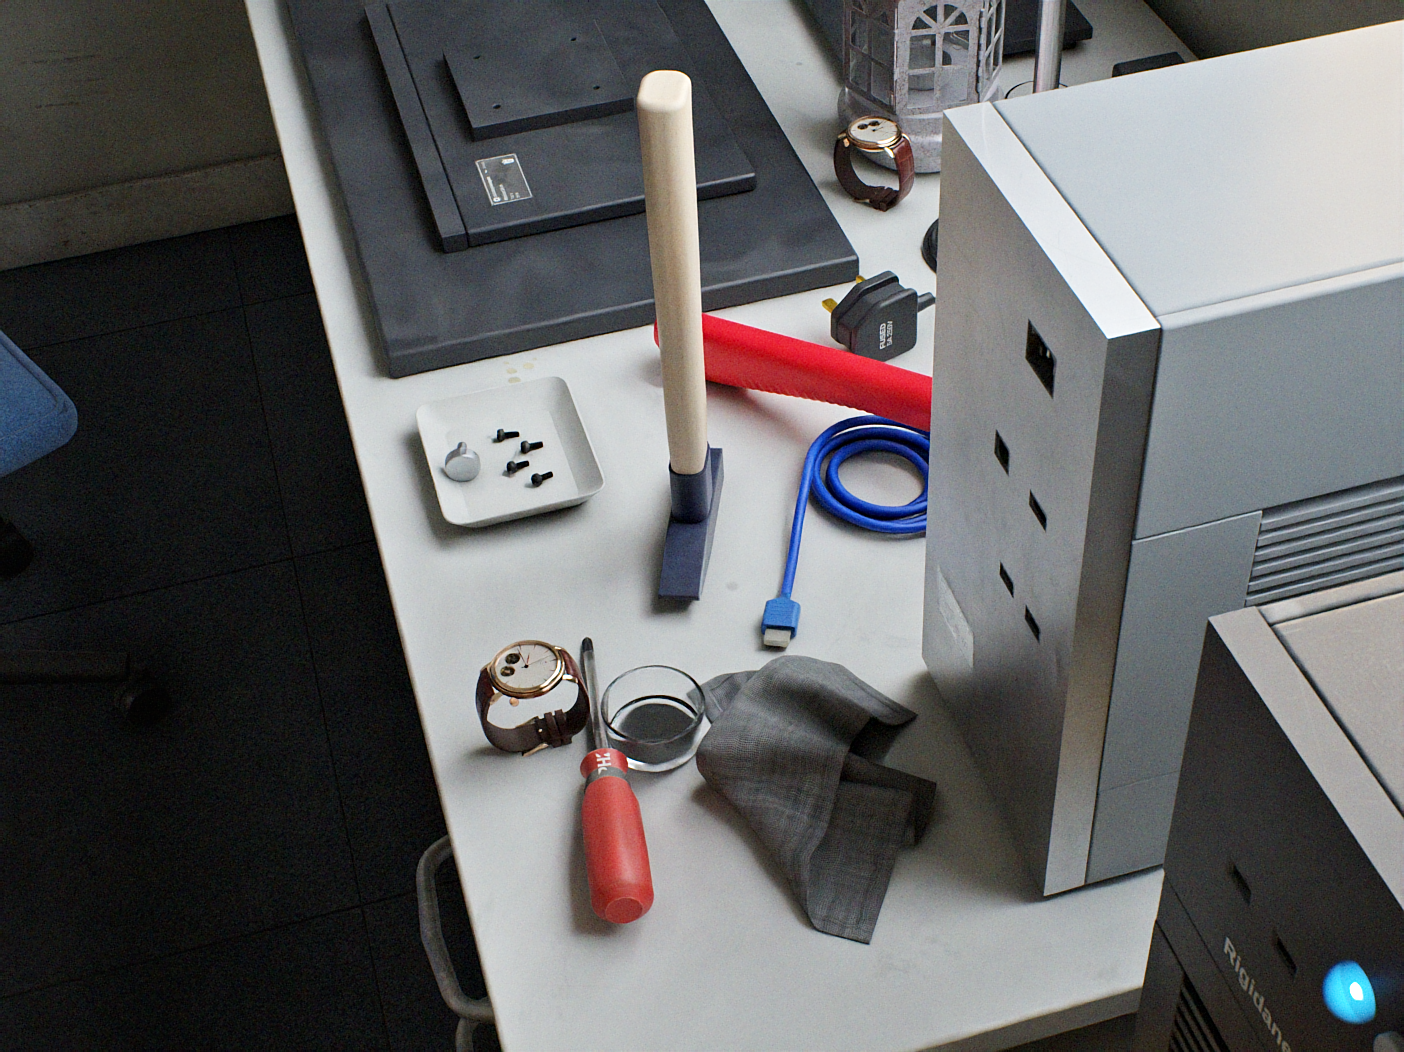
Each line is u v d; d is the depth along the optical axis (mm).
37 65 2509
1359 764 581
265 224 2727
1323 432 798
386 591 2194
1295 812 596
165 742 2047
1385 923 556
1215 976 689
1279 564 846
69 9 2474
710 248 1351
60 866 1936
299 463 2358
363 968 1834
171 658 2134
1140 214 787
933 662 1063
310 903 1890
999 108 849
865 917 969
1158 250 769
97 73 2539
